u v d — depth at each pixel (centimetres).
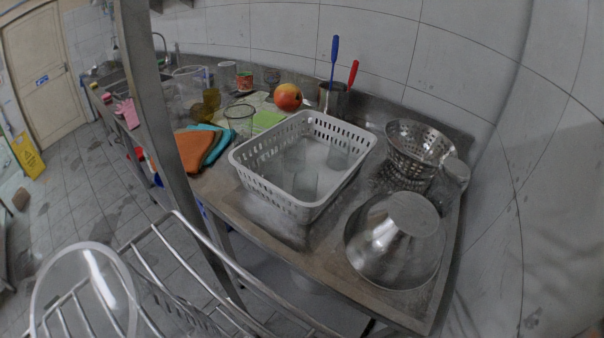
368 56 77.4
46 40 142.8
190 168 62.4
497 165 47.7
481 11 41.7
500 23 39.3
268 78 92.3
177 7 123.2
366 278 41.6
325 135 75.3
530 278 17.1
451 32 53.0
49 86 179.1
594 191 8.7
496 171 47.3
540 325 10.0
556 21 15.9
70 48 178.8
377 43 72.2
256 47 106.6
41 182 156.7
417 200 44.0
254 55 110.4
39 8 105.3
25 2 76.8
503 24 38.7
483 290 28.9
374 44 73.1
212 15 110.4
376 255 39.7
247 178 54.6
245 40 108.0
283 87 87.0
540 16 23.0
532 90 32.0
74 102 226.7
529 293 15.6
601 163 7.8
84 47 197.2
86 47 200.0
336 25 77.3
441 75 63.7
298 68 99.7
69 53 181.1
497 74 49.4
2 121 118.8
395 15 61.8
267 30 96.9
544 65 25.1
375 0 62.5
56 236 114.7
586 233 8.7
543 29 23.0
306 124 76.6
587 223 9.0
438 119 72.9
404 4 57.4
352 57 81.5
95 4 147.9
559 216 15.6
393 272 38.0
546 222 18.5
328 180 63.3
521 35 35.9
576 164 13.7
